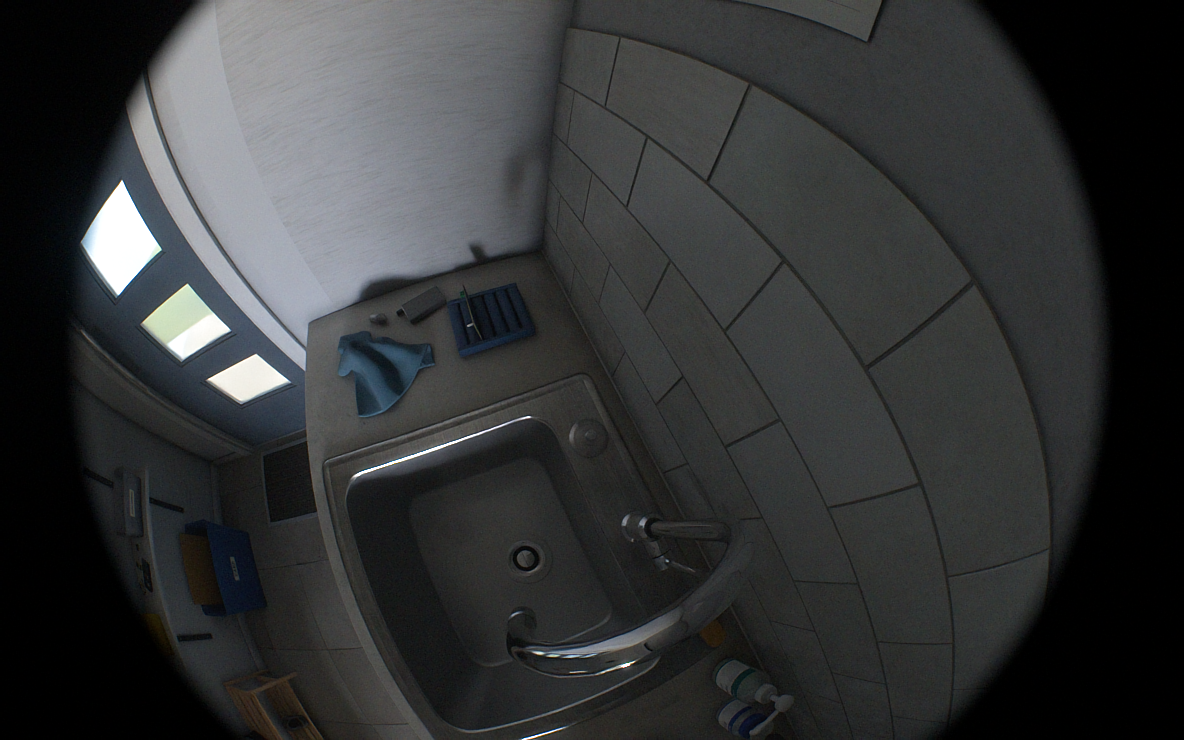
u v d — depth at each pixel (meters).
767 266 0.211
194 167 0.175
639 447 0.515
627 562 0.409
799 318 0.198
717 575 0.128
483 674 0.386
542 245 0.713
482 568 0.554
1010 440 0.050
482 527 0.604
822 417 0.196
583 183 0.435
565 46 0.323
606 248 0.439
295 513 0.902
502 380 0.537
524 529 0.620
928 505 0.107
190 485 0.533
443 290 0.617
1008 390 0.055
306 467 1.035
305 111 0.220
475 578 0.539
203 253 0.307
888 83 0.072
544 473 0.697
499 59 0.315
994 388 0.064
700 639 0.343
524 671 0.391
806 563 0.225
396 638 0.280
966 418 0.084
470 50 0.283
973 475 0.075
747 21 0.123
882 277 0.128
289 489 0.947
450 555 0.555
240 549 0.609
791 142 0.150
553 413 0.520
